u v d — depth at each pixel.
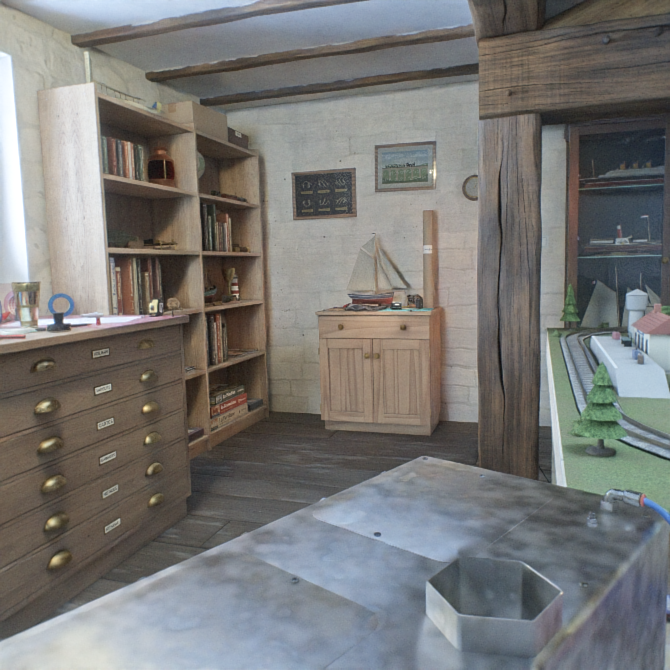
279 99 4.045
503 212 2.138
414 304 3.887
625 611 0.402
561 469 0.745
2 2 2.503
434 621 0.336
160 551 2.252
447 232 3.893
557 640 0.318
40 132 2.672
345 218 4.094
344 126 4.026
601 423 0.772
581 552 0.413
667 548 0.479
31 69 2.650
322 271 4.186
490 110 2.088
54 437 1.830
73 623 0.344
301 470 3.111
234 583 0.383
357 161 4.027
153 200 3.435
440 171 3.865
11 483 1.689
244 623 0.339
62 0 2.500
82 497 1.954
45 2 2.514
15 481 1.702
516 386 2.194
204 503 2.705
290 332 4.305
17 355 1.705
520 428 2.205
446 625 0.322
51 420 1.826
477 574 0.370
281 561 0.412
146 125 3.126
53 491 1.836
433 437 3.644
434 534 0.445
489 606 0.371
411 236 3.967
